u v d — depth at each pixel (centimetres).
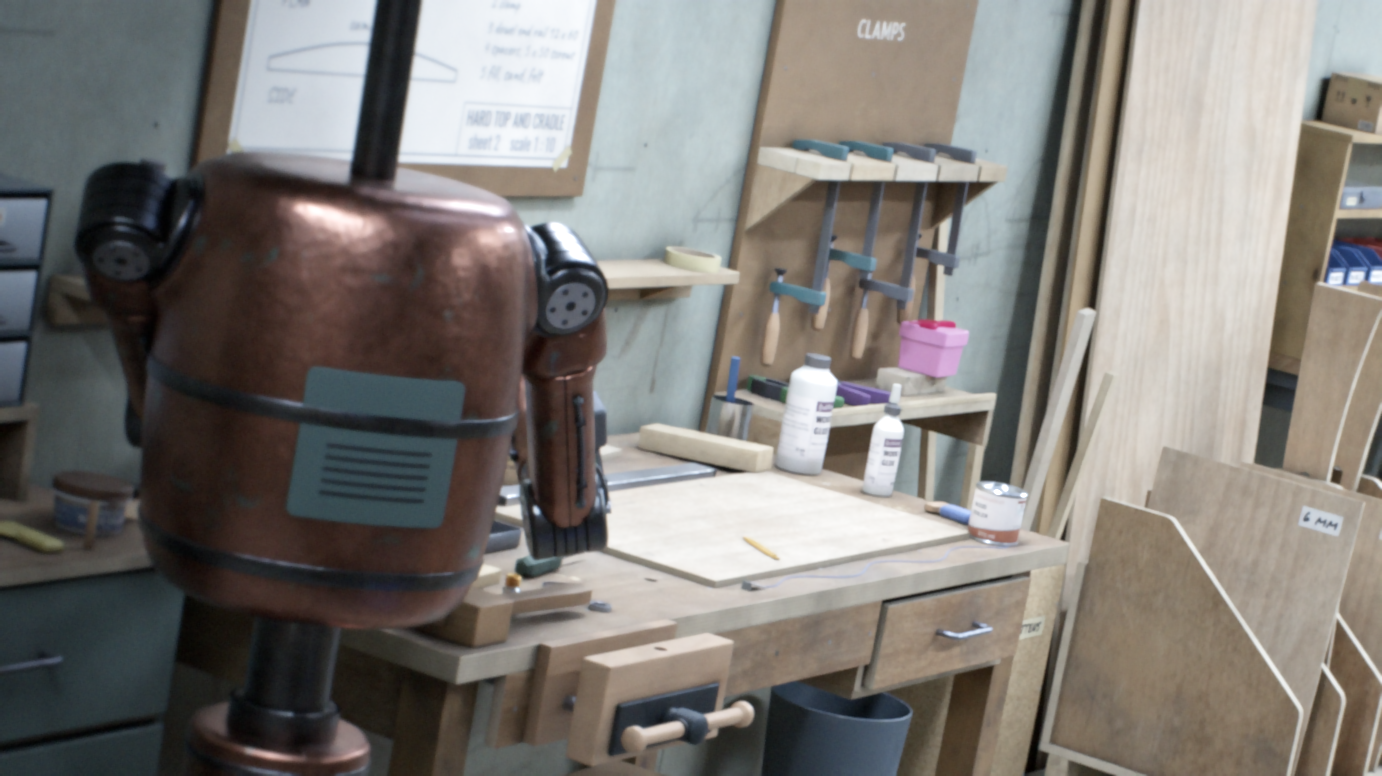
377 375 385.4
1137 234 748.2
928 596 560.2
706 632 501.1
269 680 405.2
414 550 393.6
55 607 437.8
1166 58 744.8
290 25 511.2
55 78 474.5
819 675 551.3
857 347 672.4
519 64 562.0
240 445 385.3
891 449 603.7
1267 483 733.2
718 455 599.5
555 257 409.7
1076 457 714.6
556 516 435.0
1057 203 729.7
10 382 455.1
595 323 416.4
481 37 551.5
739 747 684.6
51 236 481.7
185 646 478.5
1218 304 791.4
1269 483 733.0
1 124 467.9
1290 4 795.6
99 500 450.2
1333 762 755.1
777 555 538.5
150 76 490.6
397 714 459.6
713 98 616.7
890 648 551.5
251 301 383.3
